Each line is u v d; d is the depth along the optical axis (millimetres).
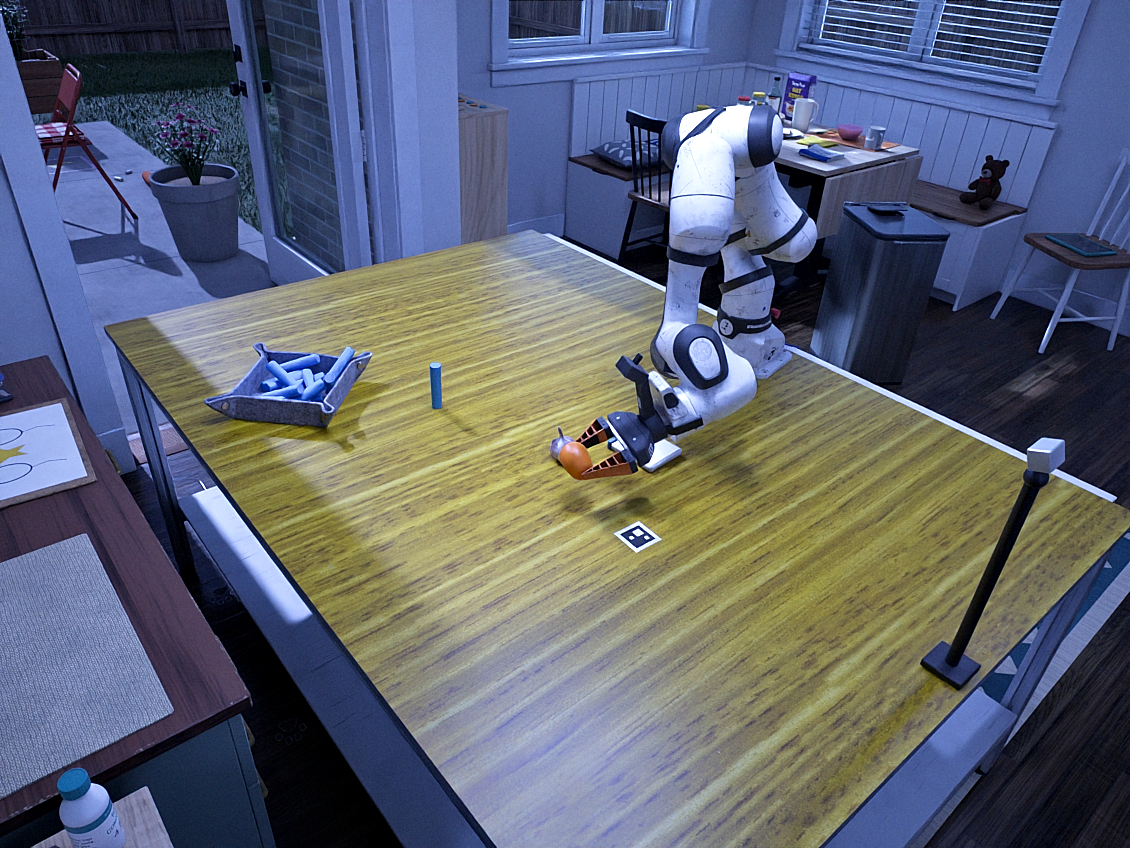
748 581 1282
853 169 3698
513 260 2400
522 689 1083
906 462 1591
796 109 4159
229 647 2100
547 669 1114
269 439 1551
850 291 3336
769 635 1187
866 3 4551
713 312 2160
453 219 3123
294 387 1592
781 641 1178
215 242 4219
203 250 4219
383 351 1876
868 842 1495
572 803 949
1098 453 3101
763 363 1874
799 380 1855
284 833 1691
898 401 1801
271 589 1964
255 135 3605
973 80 4325
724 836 923
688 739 1030
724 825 935
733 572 1298
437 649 1134
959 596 1277
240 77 3547
